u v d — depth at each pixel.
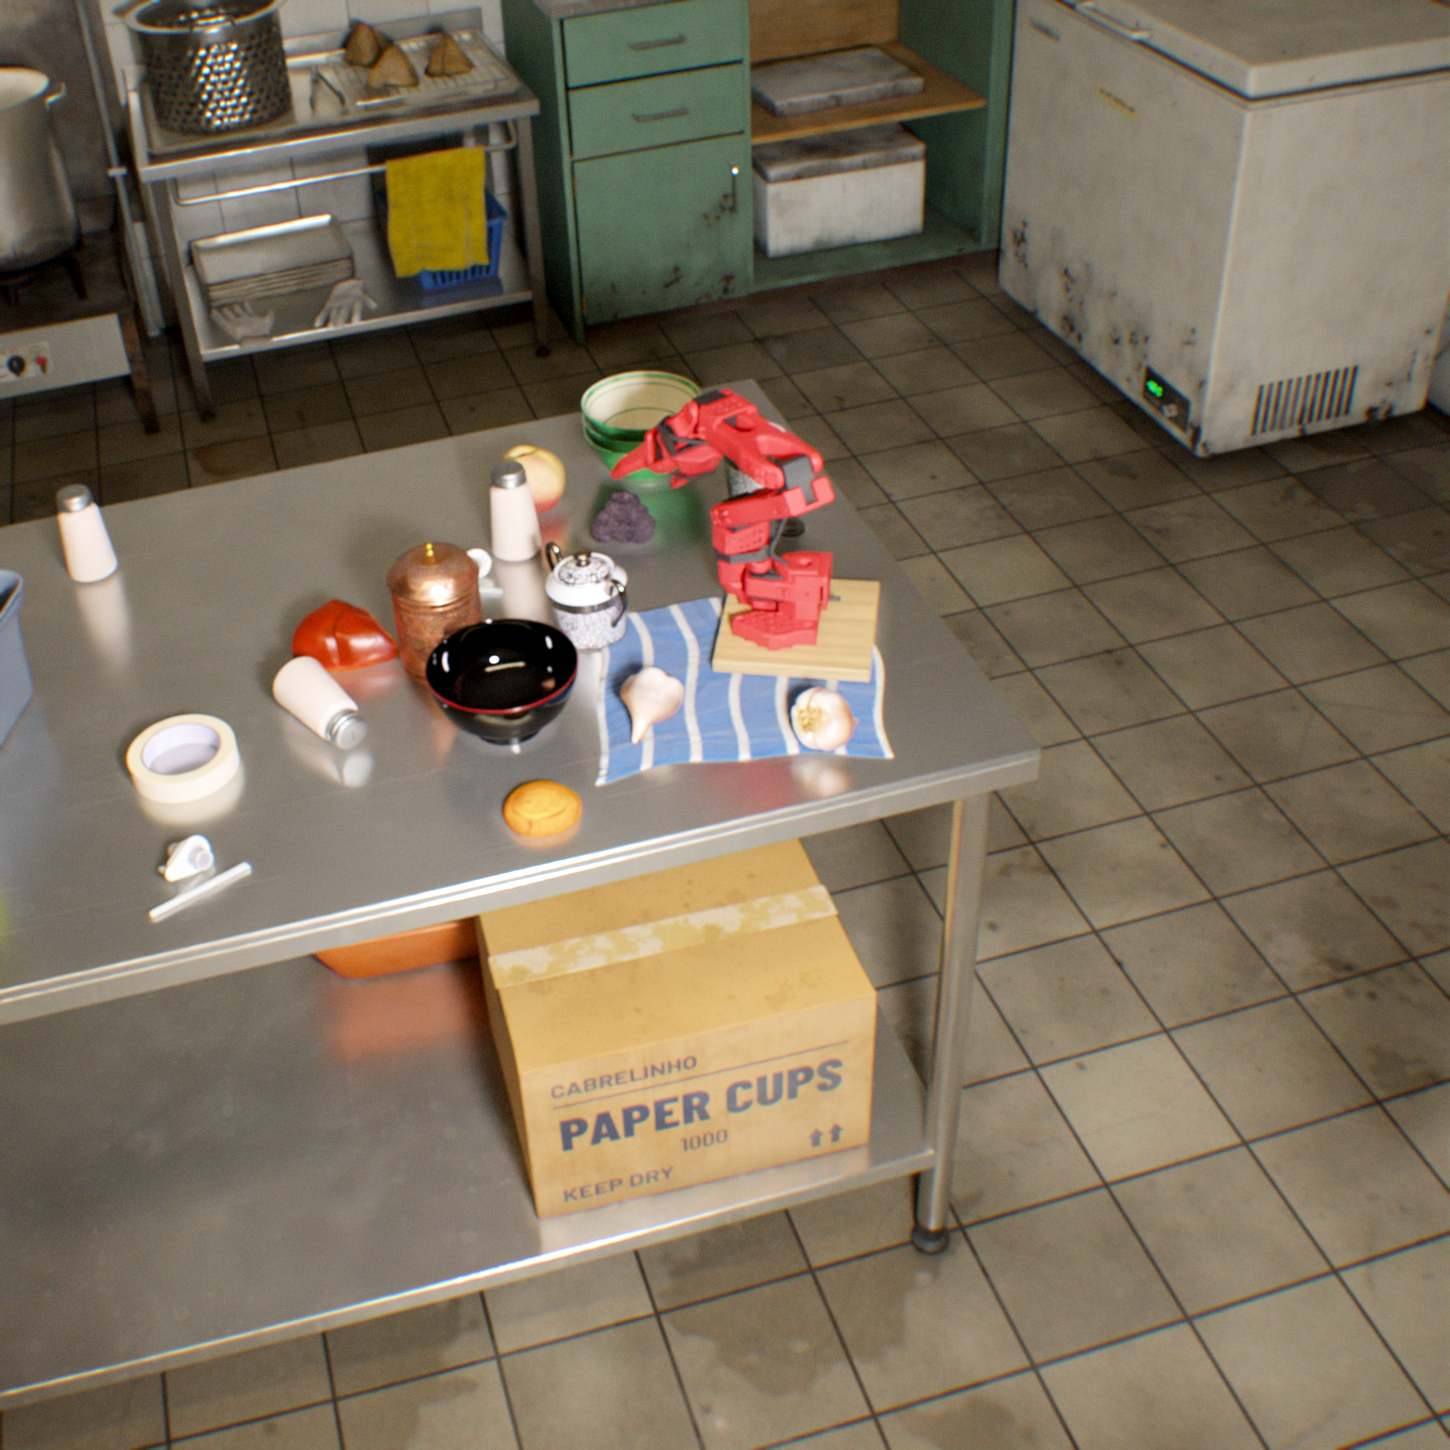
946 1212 2.025
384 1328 2.049
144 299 4.392
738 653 1.713
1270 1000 2.329
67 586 1.961
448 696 1.674
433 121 3.730
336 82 3.995
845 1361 1.957
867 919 2.531
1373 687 2.850
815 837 2.685
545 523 1.977
